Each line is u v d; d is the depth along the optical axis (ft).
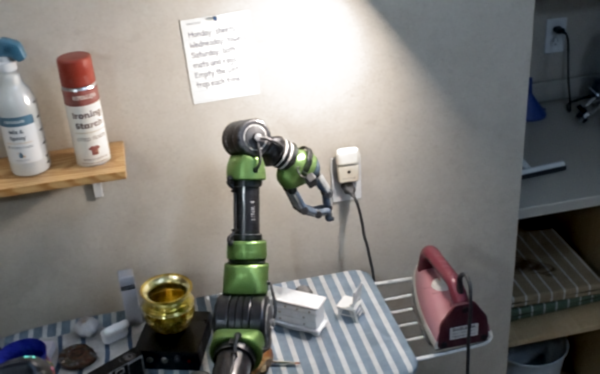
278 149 4.968
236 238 4.911
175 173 5.686
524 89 5.984
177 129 5.541
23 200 5.533
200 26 5.248
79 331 5.603
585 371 8.928
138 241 5.865
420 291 5.673
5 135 4.953
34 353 5.120
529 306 7.792
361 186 6.059
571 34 8.468
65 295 5.937
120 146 5.399
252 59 5.423
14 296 5.850
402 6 5.489
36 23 5.026
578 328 7.643
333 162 5.896
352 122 5.803
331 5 5.379
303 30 5.416
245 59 5.413
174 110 5.475
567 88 8.692
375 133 5.883
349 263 6.352
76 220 5.685
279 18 5.343
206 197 5.823
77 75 4.861
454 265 6.585
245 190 4.908
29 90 4.923
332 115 5.744
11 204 5.528
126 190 5.664
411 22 5.555
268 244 6.114
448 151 6.085
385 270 6.458
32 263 5.762
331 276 6.161
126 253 5.888
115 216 5.736
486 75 5.864
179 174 5.696
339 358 5.309
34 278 5.820
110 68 5.252
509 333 7.643
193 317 5.564
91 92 4.950
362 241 6.285
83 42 5.140
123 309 6.098
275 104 5.613
